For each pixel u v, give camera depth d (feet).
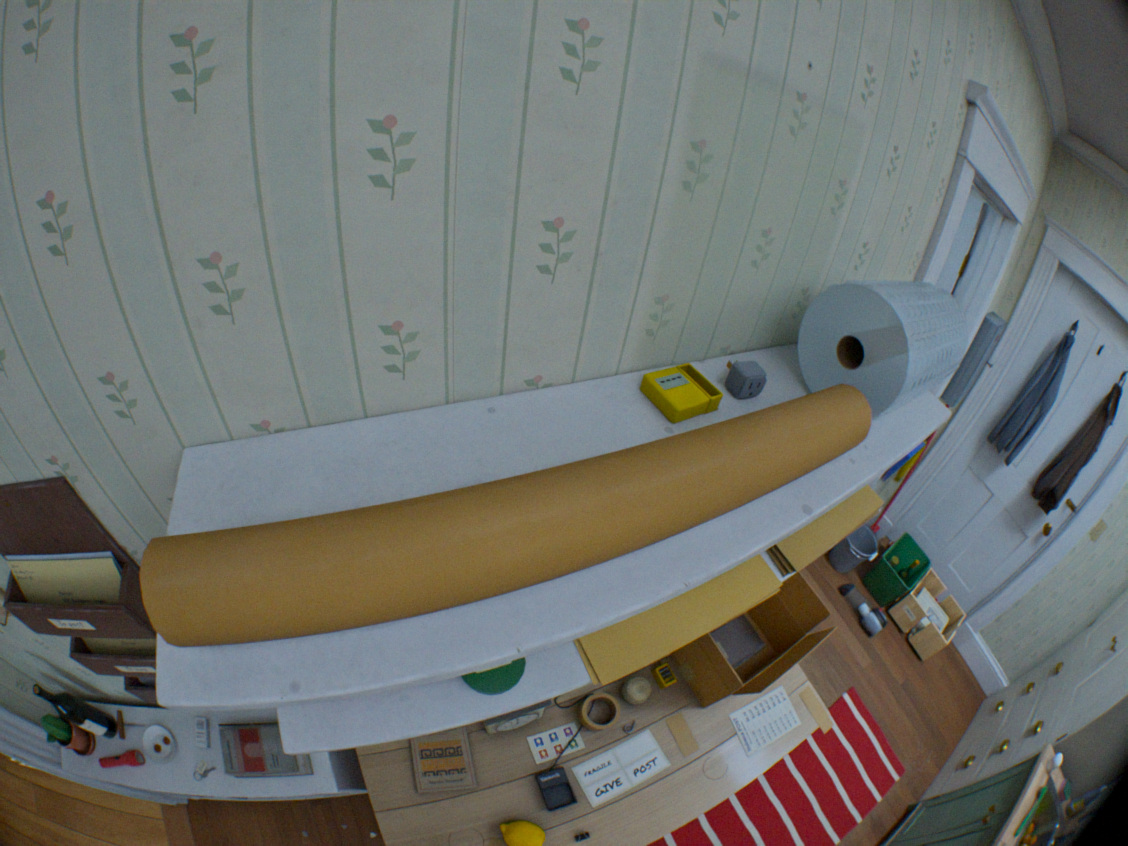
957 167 1.619
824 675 4.980
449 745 2.577
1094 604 1.899
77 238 0.626
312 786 2.033
